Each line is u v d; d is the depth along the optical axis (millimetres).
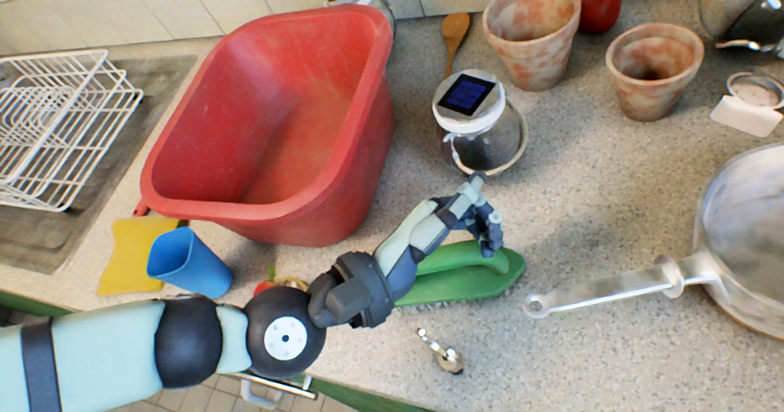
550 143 622
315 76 773
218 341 352
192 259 594
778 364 424
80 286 775
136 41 1146
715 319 458
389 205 655
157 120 949
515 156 566
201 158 692
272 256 676
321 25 693
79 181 939
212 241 730
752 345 437
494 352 509
